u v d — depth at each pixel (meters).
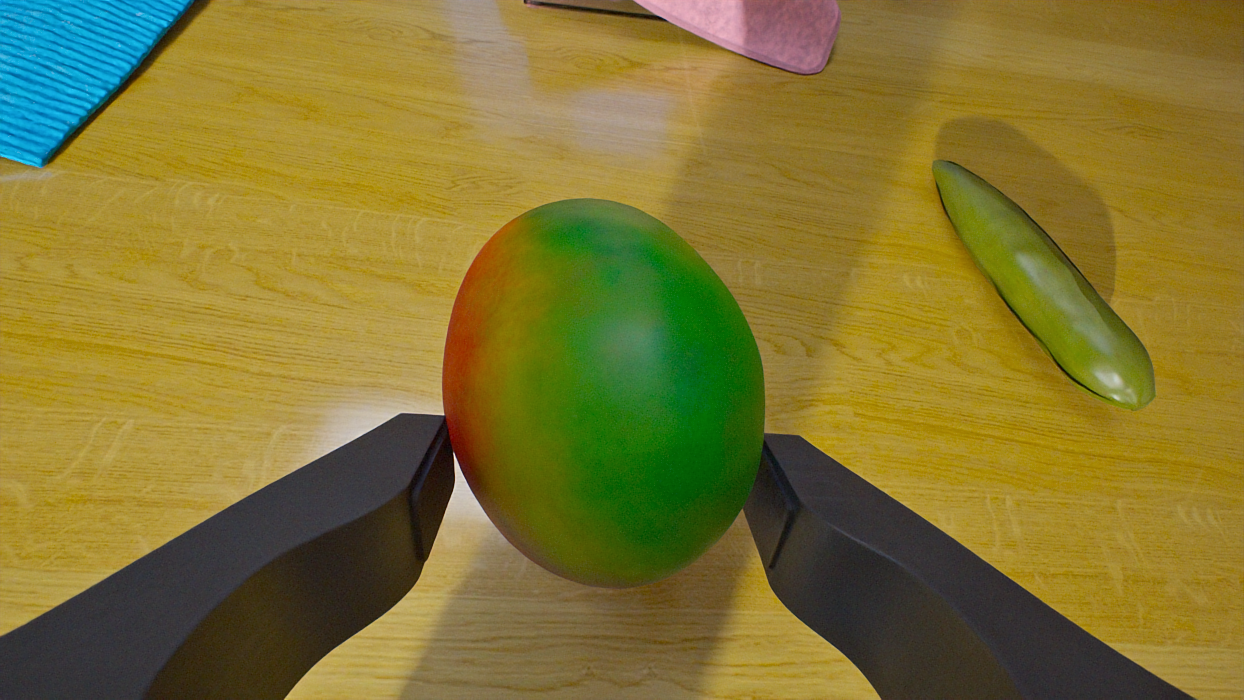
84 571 0.172
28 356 0.202
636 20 0.358
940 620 0.062
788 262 0.272
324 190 0.257
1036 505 0.225
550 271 0.068
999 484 0.227
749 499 0.095
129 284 0.221
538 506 0.062
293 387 0.209
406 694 0.167
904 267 0.281
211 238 0.236
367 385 0.213
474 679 0.171
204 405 0.201
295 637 0.062
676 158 0.299
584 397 0.057
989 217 0.268
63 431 0.191
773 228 0.282
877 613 0.070
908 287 0.274
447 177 0.271
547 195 0.273
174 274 0.226
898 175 0.315
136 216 0.237
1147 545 0.222
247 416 0.201
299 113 0.279
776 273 0.268
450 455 0.089
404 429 0.082
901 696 0.068
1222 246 0.321
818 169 0.309
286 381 0.210
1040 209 0.317
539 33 0.337
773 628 0.189
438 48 0.318
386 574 0.071
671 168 0.294
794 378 0.239
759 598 0.193
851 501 0.077
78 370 0.202
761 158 0.307
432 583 0.182
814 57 0.354
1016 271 0.253
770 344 0.247
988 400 0.247
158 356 0.208
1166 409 0.257
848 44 0.376
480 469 0.071
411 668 0.170
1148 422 0.252
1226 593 0.217
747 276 0.264
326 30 0.313
